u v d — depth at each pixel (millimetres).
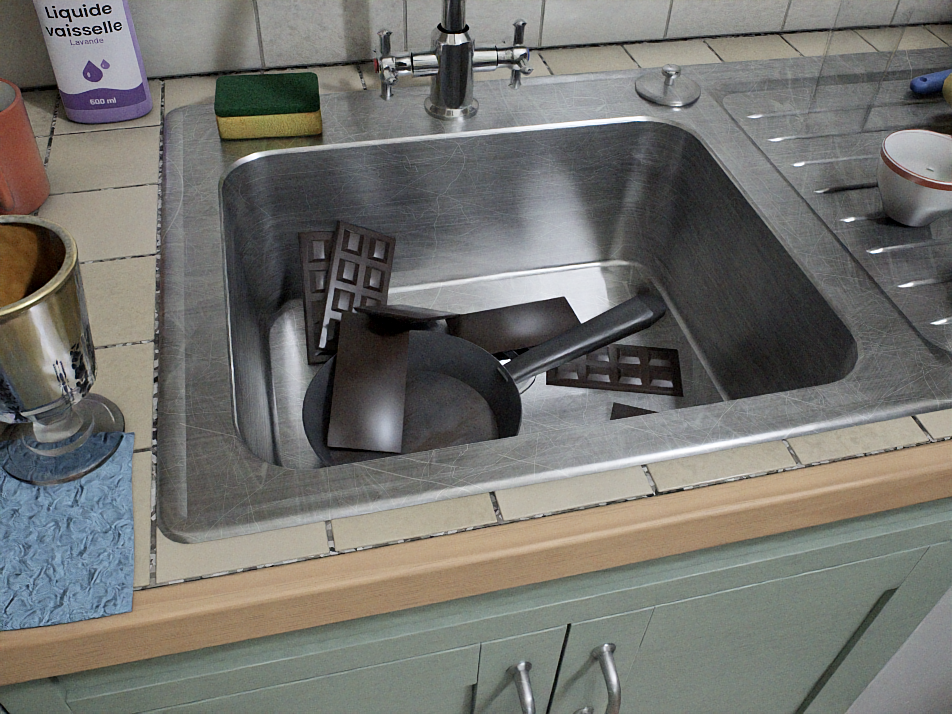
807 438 569
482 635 647
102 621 457
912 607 828
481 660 676
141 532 498
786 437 568
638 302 826
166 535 496
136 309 632
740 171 791
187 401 567
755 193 767
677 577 660
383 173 825
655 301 831
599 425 567
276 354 842
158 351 604
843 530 689
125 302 637
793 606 753
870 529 697
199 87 867
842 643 873
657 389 824
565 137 848
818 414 579
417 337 816
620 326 807
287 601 477
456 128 824
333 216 843
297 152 790
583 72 922
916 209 723
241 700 629
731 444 560
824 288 677
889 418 583
